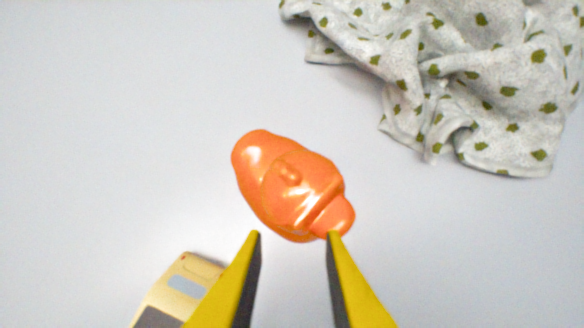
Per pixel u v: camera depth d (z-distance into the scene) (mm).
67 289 206
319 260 210
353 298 74
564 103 179
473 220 216
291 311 202
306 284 206
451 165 227
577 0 219
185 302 165
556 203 219
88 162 230
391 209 219
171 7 266
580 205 219
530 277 206
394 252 211
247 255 95
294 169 137
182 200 222
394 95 224
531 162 201
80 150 232
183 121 238
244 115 239
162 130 236
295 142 200
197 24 261
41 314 202
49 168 229
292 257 211
